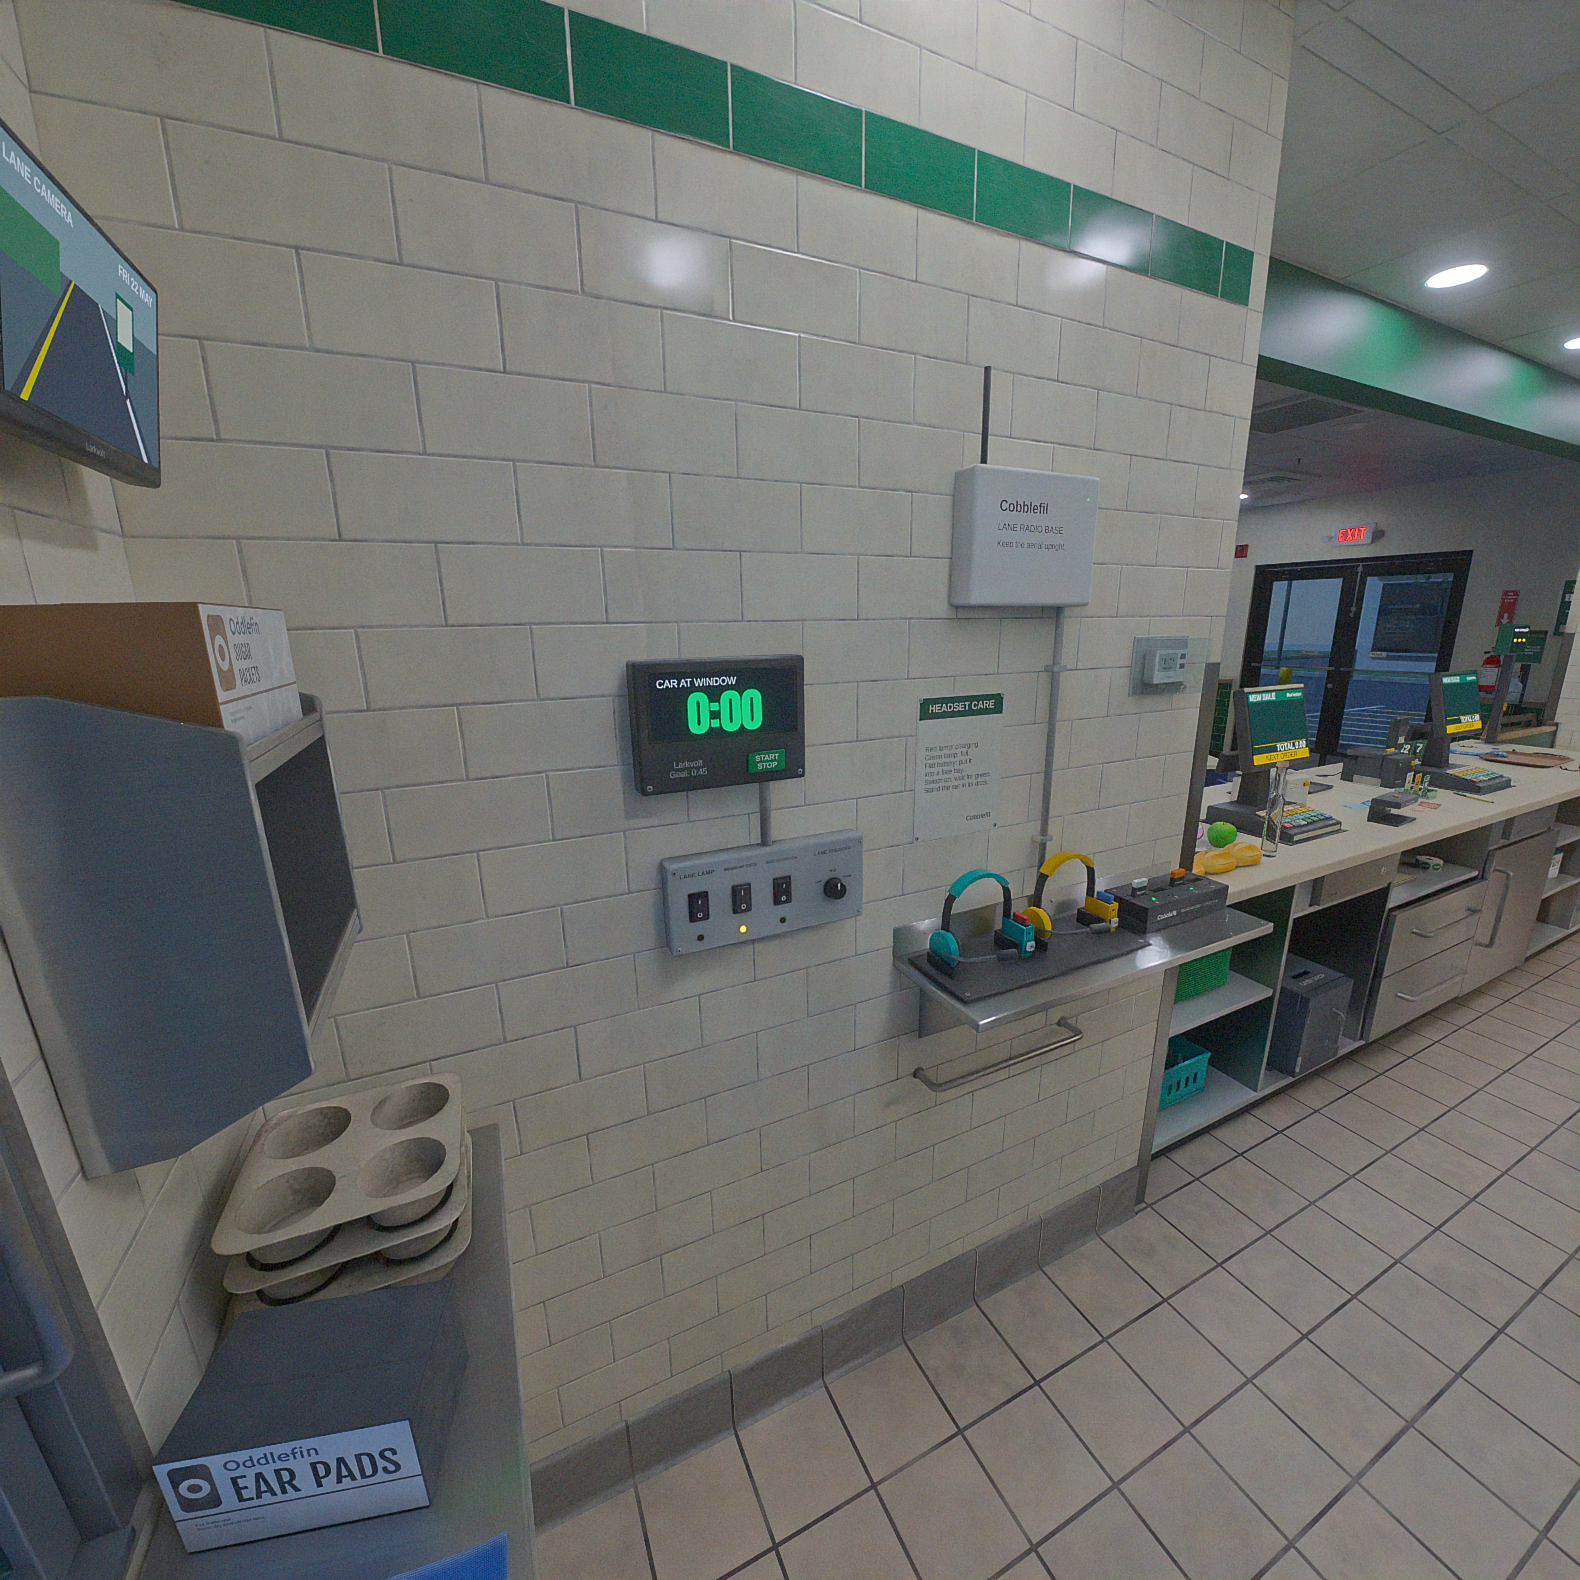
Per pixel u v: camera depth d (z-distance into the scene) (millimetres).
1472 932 2540
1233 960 2132
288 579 766
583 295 831
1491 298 2394
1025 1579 1125
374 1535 511
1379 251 2094
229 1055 528
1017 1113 1549
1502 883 2569
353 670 813
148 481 623
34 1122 462
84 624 463
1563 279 2244
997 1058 1477
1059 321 1138
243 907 512
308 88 681
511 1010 988
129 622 473
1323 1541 1157
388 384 767
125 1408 517
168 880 487
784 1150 1271
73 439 498
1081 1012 1570
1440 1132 2101
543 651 902
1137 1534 1179
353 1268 688
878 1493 1250
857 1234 1408
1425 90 1428
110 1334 506
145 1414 532
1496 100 1453
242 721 549
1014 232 1063
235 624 558
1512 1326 1507
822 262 947
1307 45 1322
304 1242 648
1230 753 2300
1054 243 1099
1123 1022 1651
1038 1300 1612
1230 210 1248
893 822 1214
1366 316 2393
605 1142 1102
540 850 956
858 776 1161
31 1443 450
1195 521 1383
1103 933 1340
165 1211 610
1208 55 1152
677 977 1094
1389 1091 2294
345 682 812
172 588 724
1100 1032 1619
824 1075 1273
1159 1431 1336
